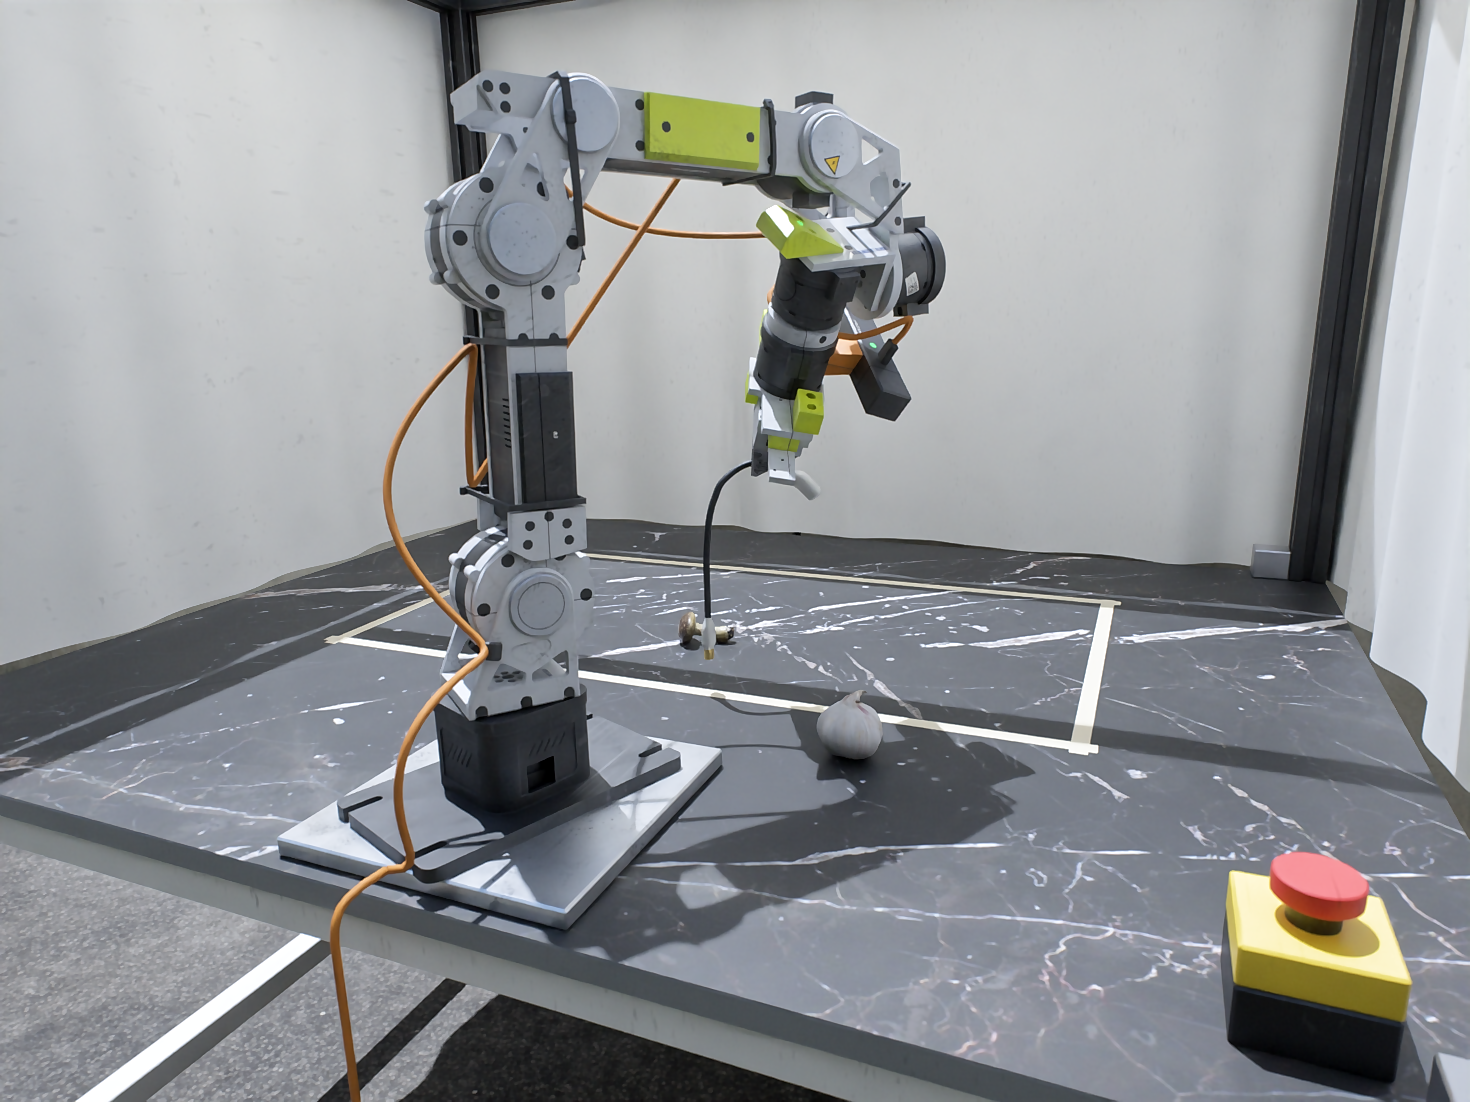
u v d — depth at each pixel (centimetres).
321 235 134.1
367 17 137.5
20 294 98.7
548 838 63.3
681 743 76.6
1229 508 127.7
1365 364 113.8
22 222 98.2
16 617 101.9
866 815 68.1
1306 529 118.8
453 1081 137.7
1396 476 98.4
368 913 60.5
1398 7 103.9
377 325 144.8
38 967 163.9
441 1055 142.5
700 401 153.0
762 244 142.4
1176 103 118.2
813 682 91.9
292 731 83.7
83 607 107.1
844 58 131.9
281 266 127.5
